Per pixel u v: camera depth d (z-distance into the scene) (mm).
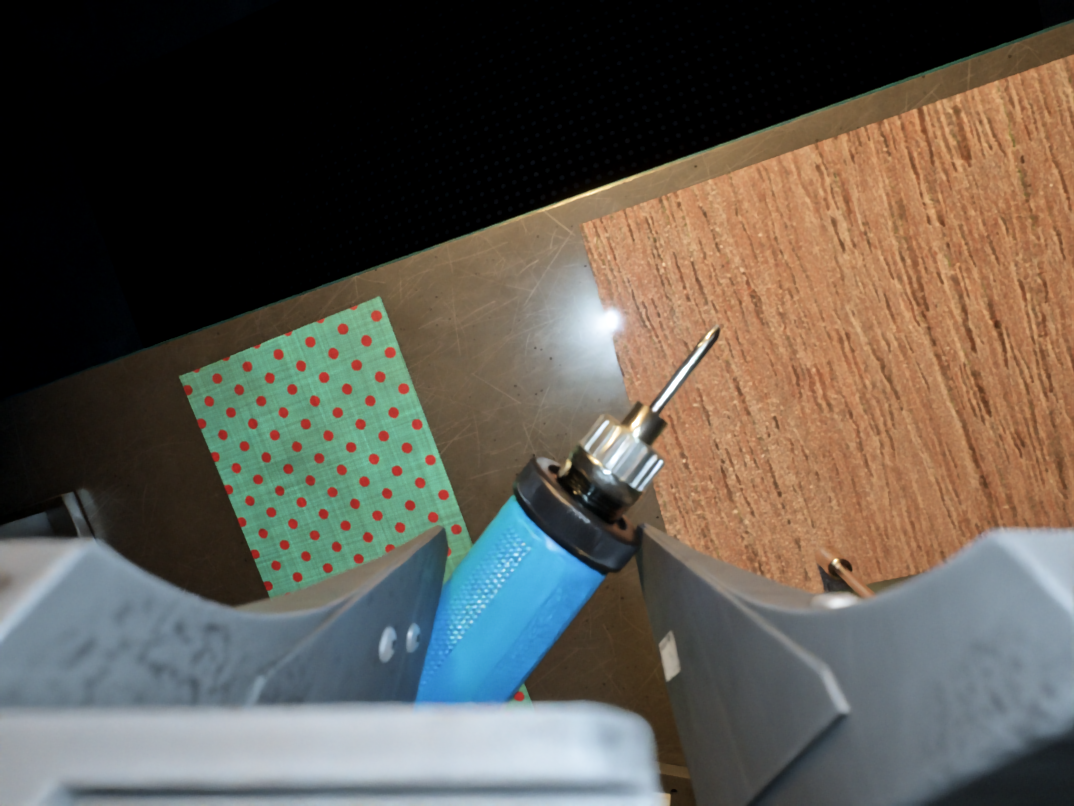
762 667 68
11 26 1346
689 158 330
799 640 60
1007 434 324
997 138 304
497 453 374
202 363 398
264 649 56
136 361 406
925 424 330
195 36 1280
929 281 319
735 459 350
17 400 427
